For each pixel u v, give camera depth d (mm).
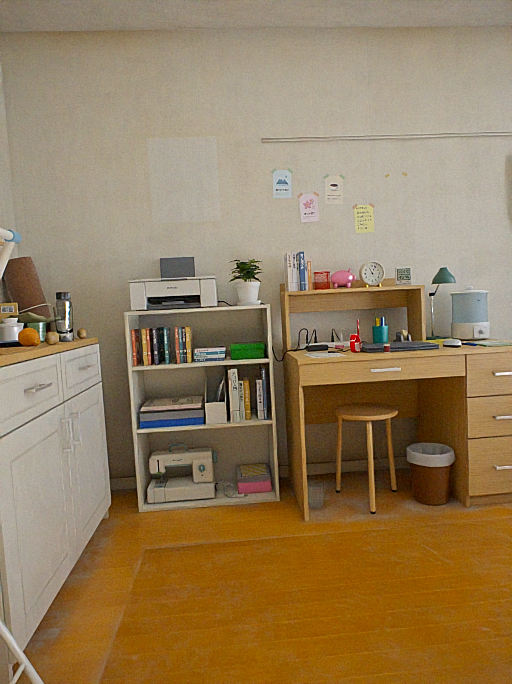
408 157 2459
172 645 1285
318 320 2486
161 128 2361
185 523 2028
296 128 2408
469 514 1972
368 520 1966
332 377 1936
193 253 2416
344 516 2015
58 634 1355
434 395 2293
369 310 2502
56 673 1205
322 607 1414
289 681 1140
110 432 2451
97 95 2328
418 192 2476
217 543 1839
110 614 1434
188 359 2165
